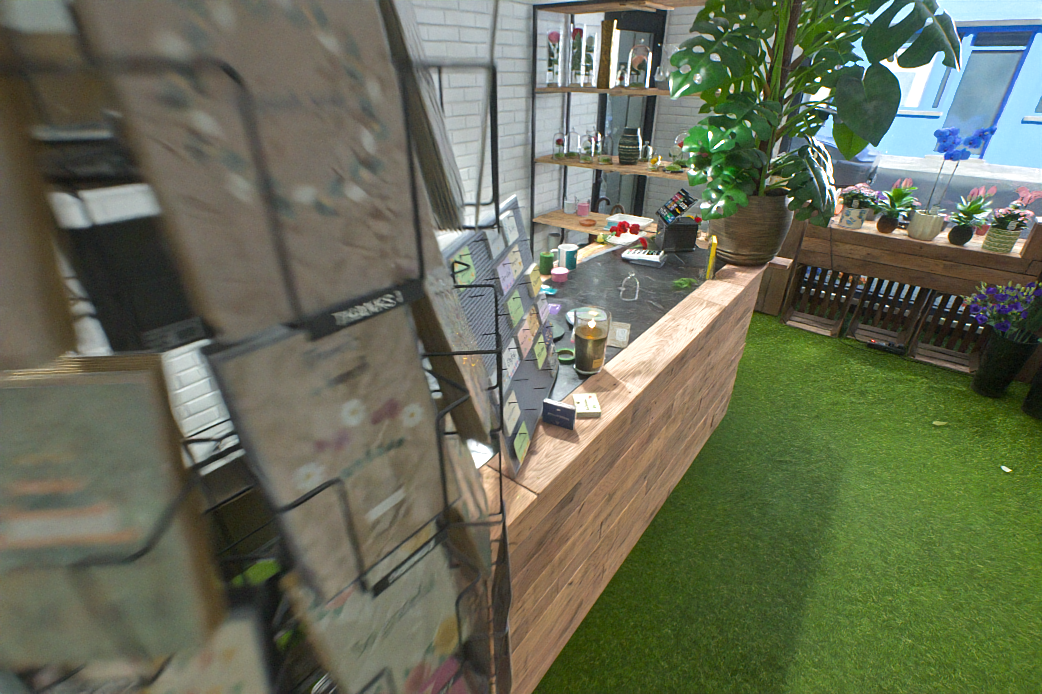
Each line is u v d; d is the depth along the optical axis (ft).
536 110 9.533
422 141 1.035
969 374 9.939
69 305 0.643
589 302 5.853
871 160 19.177
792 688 4.903
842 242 10.402
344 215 0.788
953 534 6.517
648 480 5.838
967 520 6.710
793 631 5.407
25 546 0.846
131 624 0.898
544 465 3.453
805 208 6.063
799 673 5.001
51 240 0.620
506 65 8.526
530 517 3.456
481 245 3.167
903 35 5.124
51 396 0.787
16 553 0.848
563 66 9.751
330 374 0.985
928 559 6.147
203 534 0.931
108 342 1.748
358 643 1.291
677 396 5.660
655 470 5.950
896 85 5.377
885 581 5.926
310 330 0.734
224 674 1.132
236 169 0.668
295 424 0.940
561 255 6.652
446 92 7.704
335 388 0.995
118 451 0.817
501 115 8.821
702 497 7.093
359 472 1.049
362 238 0.814
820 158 6.492
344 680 1.268
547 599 4.288
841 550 6.318
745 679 4.981
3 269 0.583
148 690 0.899
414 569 1.409
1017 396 9.198
